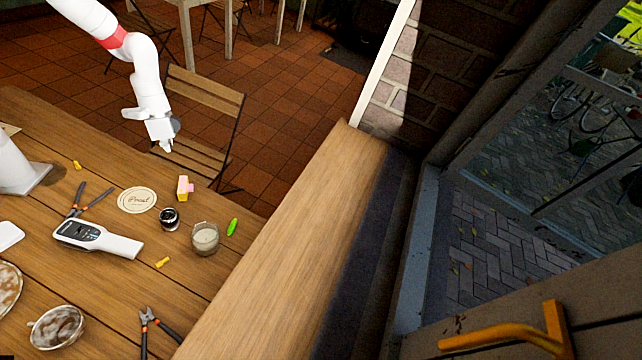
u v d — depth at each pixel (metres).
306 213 0.631
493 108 0.651
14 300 0.623
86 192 0.847
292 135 2.383
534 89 0.558
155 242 0.798
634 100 0.488
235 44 3.207
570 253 0.690
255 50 3.229
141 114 0.697
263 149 2.186
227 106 1.270
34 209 0.778
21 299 0.640
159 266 0.754
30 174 0.813
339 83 3.194
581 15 0.529
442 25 0.627
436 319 0.559
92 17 0.577
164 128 0.772
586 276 0.225
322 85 3.070
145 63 0.685
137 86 0.707
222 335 0.437
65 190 0.835
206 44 3.047
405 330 0.482
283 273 0.527
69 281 0.686
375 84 0.777
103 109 2.057
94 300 0.673
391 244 0.638
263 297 0.490
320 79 3.148
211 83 1.253
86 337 0.624
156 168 0.965
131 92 2.251
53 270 0.693
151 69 0.704
